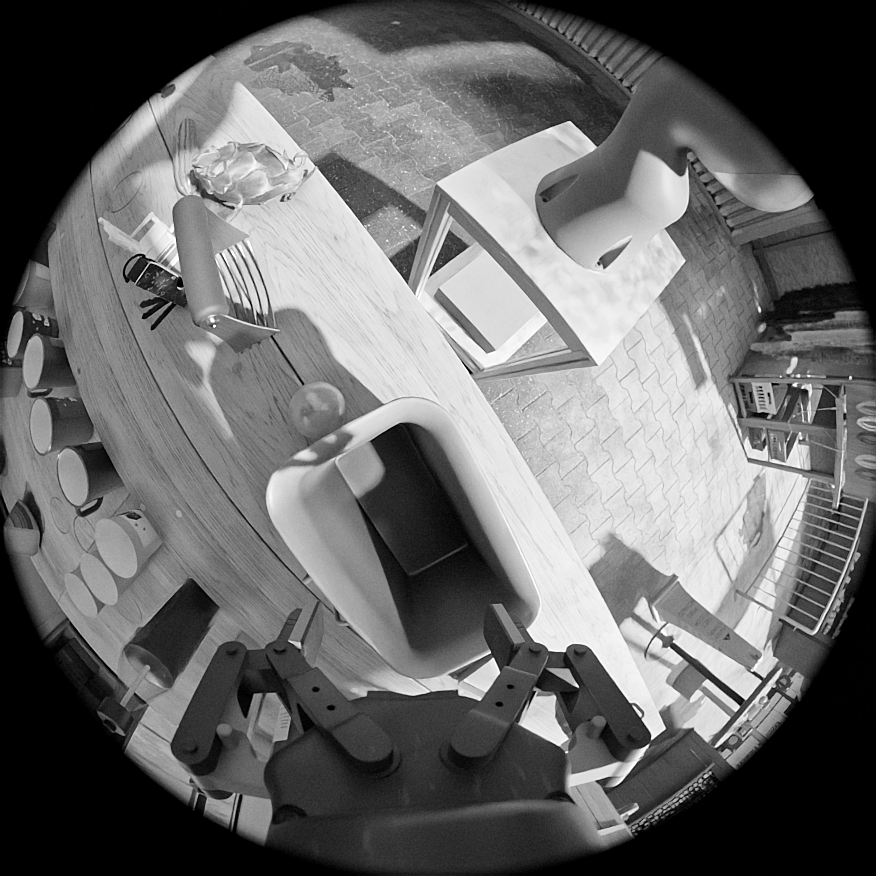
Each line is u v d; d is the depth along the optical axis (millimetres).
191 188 222
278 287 282
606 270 483
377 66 964
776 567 2333
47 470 263
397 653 212
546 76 1130
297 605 326
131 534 244
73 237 190
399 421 201
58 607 580
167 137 202
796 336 1009
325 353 301
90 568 237
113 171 185
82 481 248
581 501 1478
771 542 2152
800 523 2401
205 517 294
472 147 1154
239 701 75
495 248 477
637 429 1498
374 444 317
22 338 161
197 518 294
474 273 1000
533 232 462
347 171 1077
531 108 1161
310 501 213
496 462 348
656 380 1490
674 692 2163
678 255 527
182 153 193
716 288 1540
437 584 307
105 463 256
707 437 1637
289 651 92
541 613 390
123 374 253
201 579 300
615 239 400
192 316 159
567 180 385
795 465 2107
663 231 513
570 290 487
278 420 300
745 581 2101
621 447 1488
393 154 1099
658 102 160
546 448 1403
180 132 182
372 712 71
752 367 1474
